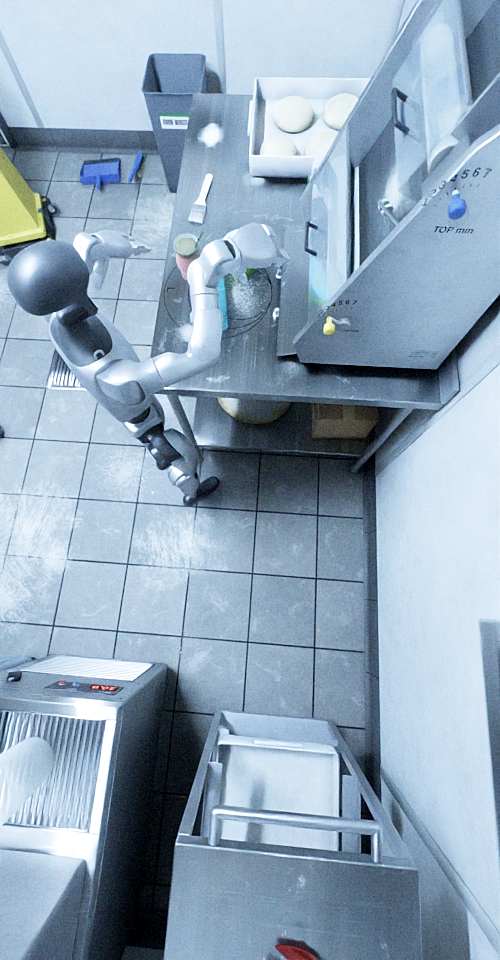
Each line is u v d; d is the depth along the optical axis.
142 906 1.441
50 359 2.096
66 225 2.352
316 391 1.120
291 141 1.330
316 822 0.734
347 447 1.679
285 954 0.670
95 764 0.990
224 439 1.703
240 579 1.756
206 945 0.685
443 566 1.062
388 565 1.501
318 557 1.775
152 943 1.328
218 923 0.693
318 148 1.305
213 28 1.923
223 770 1.270
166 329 1.190
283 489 1.867
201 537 1.813
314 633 1.688
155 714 1.437
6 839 0.942
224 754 1.282
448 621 1.015
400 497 1.421
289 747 1.231
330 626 1.692
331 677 1.637
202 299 0.766
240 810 0.746
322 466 1.894
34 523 1.850
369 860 0.720
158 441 1.179
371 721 1.574
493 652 0.396
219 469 1.902
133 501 1.868
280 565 1.769
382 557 1.578
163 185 2.423
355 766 1.108
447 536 1.050
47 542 1.823
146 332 2.129
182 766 1.561
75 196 2.415
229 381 1.136
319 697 1.617
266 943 0.684
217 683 1.641
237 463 1.908
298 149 1.369
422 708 1.132
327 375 1.134
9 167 1.987
